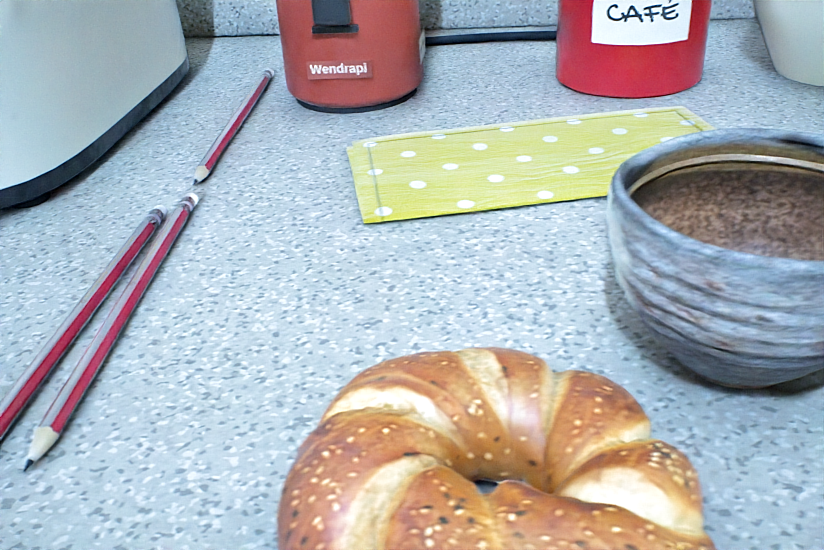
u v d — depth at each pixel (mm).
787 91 497
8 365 303
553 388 230
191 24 688
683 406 260
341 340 303
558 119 466
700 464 239
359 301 325
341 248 363
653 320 252
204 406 275
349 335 305
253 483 243
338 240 370
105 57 462
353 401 227
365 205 388
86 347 309
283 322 316
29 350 310
